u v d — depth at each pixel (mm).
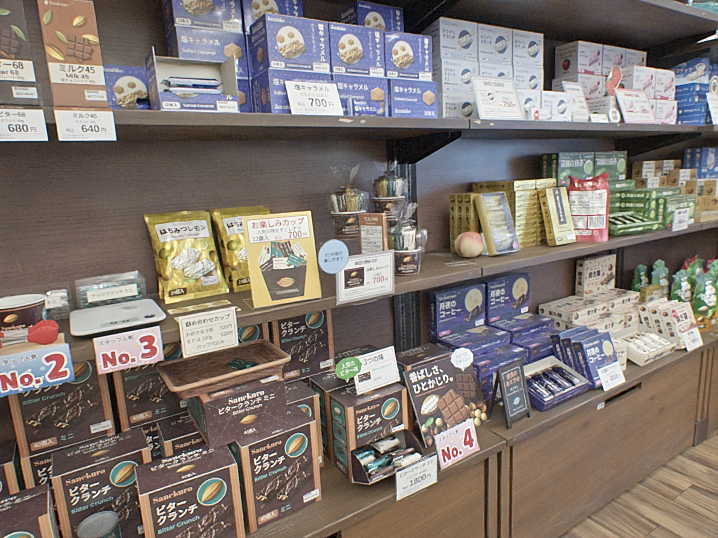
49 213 993
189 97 851
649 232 1686
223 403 922
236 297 1042
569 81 1673
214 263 1082
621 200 1827
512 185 1455
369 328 1475
